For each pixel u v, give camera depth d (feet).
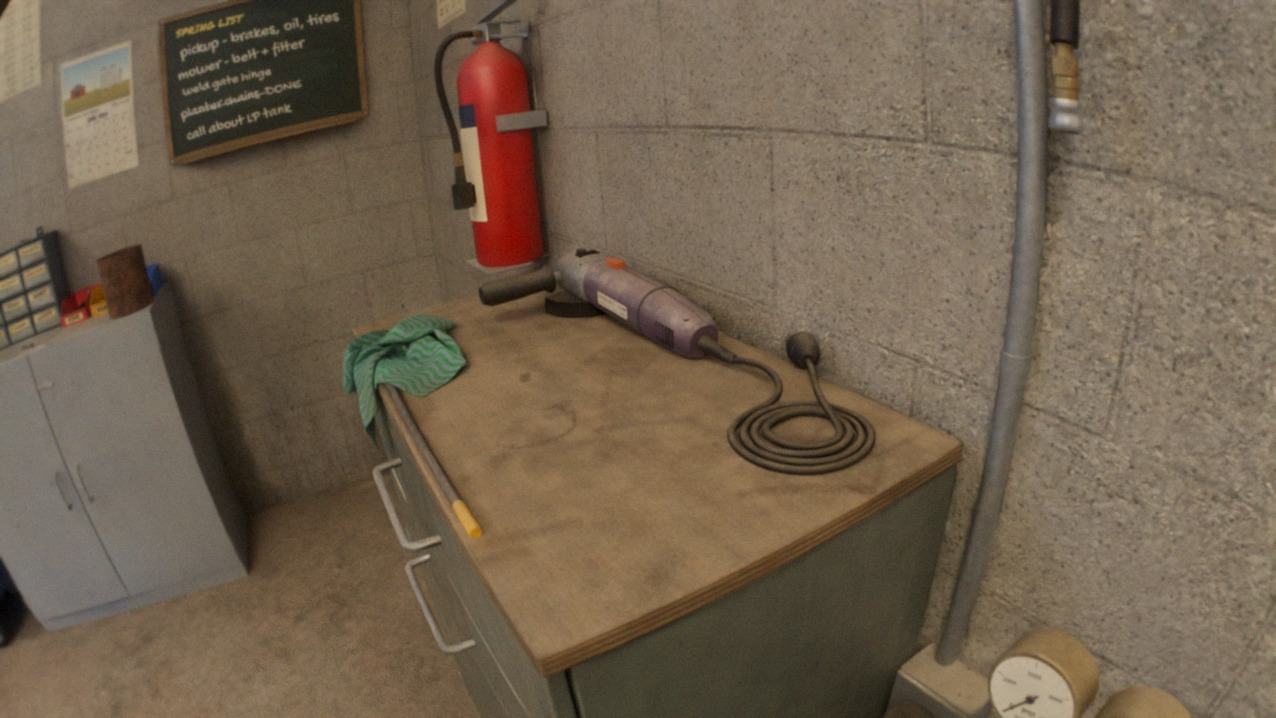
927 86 1.605
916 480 1.635
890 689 2.105
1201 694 1.165
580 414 2.055
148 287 4.582
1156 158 1.100
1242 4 0.755
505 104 3.550
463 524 1.511
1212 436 1.126
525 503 1.620
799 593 1.529
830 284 2.177
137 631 4.675
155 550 4.974
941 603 2.063
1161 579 1.295
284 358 6.546
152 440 4.755
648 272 3.204
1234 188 0.945
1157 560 1.304
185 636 4.740
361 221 6.586
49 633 4.314
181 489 5.029
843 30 1.774
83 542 4.465
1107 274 1.307
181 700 4.003
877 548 1.664
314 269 6.455
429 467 1.801
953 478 1.784
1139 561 1.357
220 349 6.086
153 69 4.687
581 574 1.361
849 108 1.866
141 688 4.011
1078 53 1.178
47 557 4.214
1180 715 0.602
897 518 1.670
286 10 5.276
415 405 2.188
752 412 1.956
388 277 6.957
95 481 4.461
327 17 5.555
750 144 2.312
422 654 4.853
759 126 2.239
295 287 6.395
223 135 5.389
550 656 1.149
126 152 4.814
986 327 1.678
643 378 2.275
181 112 5.028
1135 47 1.041
